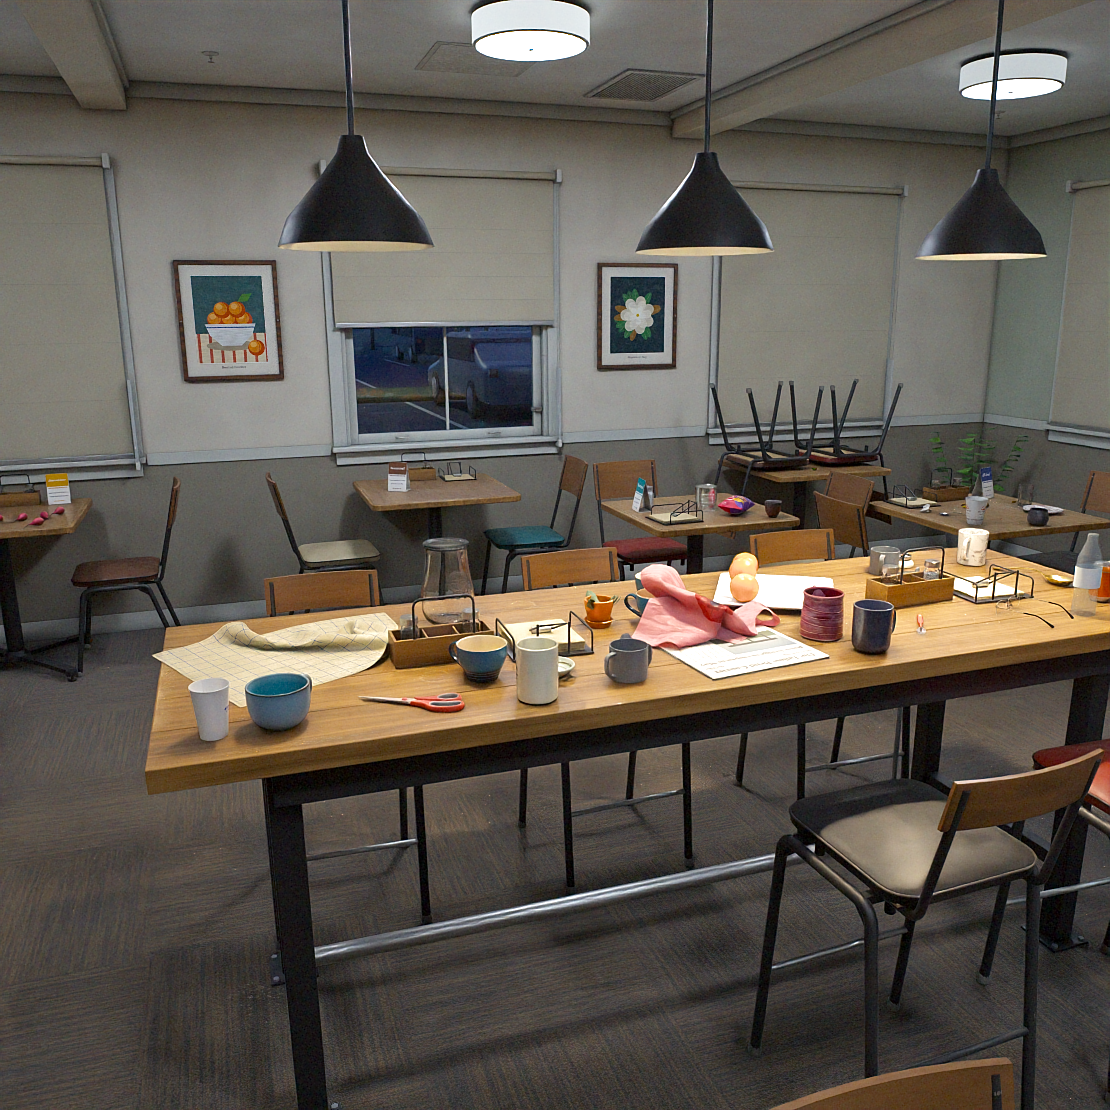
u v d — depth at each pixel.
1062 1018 2.289
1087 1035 2.232
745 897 2.791
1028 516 4.127
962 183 6.230
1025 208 6.203
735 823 3.198
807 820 1.964
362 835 3.142
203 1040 2.246
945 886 1.735
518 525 5.794
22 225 4.571
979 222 2.224
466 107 5.109
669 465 6.025
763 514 4.380
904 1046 2.210
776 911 2.052
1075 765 1.622
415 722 1.763
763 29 3.860
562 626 2.214
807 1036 2.247
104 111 4.604
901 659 2.060
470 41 4.009
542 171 5.347
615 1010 2.340
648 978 2.453
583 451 5.817
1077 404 5.920
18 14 3.538
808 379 6.158
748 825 3.185
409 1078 2.132
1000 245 2.196
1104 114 5.505
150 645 4.971
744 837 3.112
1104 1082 2.092
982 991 2.387
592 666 2.035
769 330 5.984
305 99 4.850
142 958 2.537
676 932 2.636
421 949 2.573
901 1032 2.254
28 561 4.965
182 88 4.662
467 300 5.345
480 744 1.765
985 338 6.574
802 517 5.867
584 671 2.007
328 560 4.831
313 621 2.348
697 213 1.982
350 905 2.767
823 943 2.582
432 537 5.150
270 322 5.064
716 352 5.930
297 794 1.726
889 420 5.681
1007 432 6.529
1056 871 2.533
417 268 5.215
